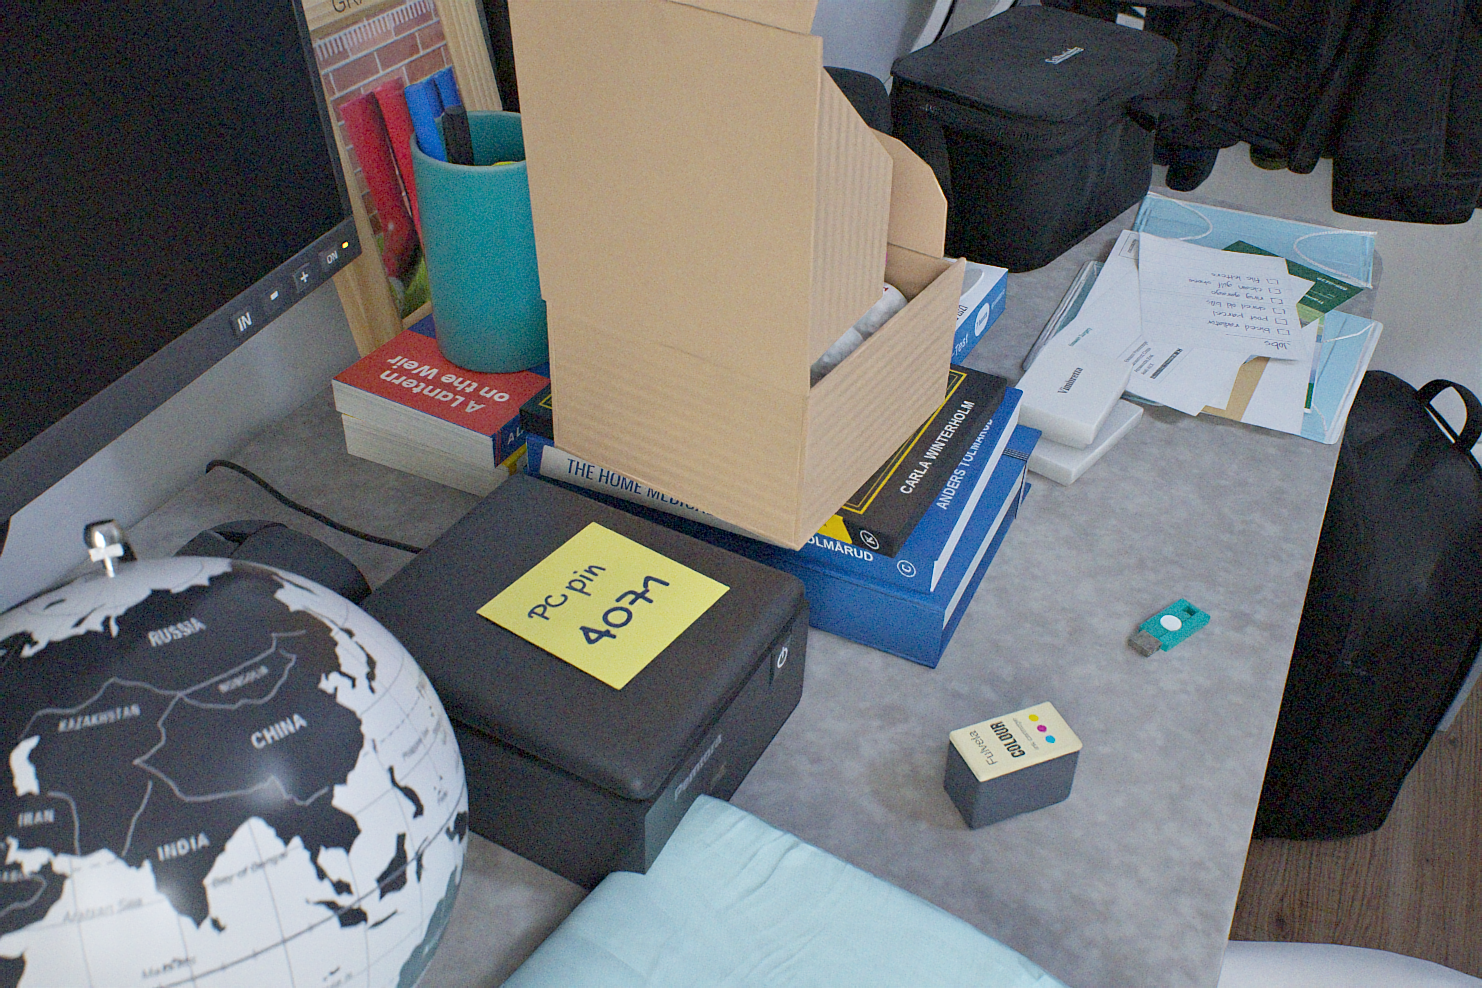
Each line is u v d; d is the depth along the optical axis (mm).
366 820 379
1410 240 1850
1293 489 811
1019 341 936
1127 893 578
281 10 578
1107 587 734
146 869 346
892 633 678
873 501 658
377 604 582
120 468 759
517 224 732
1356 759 1463
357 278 816
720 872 535
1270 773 1498
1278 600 732
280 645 387
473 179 711
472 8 884
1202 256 1016
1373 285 1018
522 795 552
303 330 864
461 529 624
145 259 528
